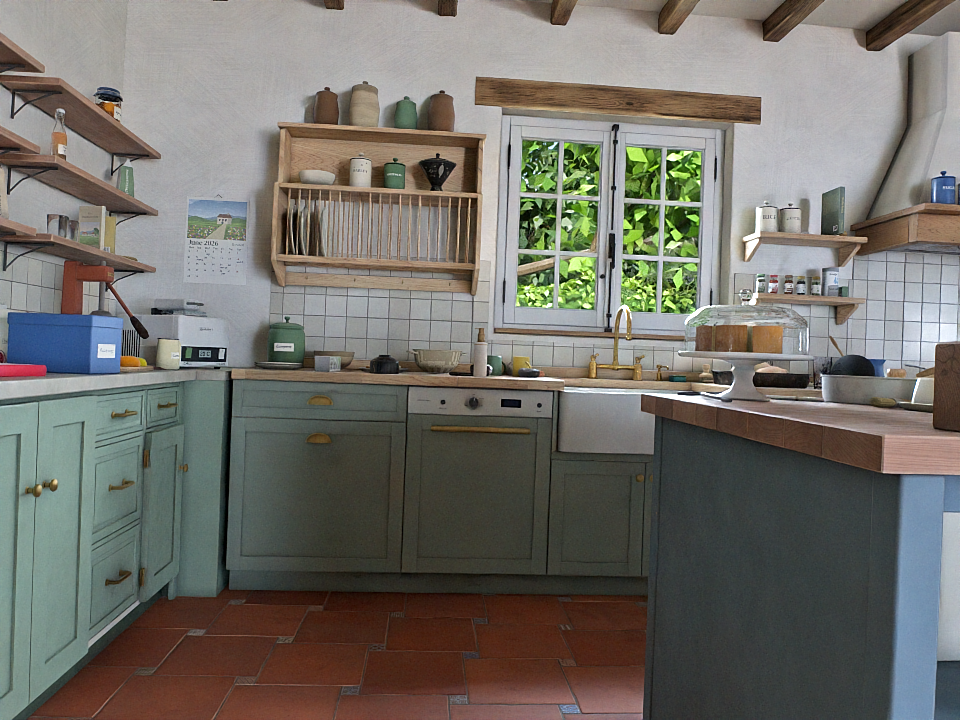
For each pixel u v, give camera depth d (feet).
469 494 9.724
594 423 9.718
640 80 12.029
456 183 11.716
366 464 9.619
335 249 11.628
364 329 11.623
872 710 2.832
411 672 7.369
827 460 3.261
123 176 10.343
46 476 5.814
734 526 4.206
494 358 11.183
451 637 8.341
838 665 3.101
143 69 11.402
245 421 9.475
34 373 5.912
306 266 11.438
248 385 9.478
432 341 11.726
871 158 12.341
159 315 9.535
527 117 12.213
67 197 9.786
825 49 12.285
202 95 11.472
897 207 11.506
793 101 12.236
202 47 11.475
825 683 3.194
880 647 2.803
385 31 11.702
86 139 10.251
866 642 2.894
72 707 6.335
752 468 4.007
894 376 5.706
